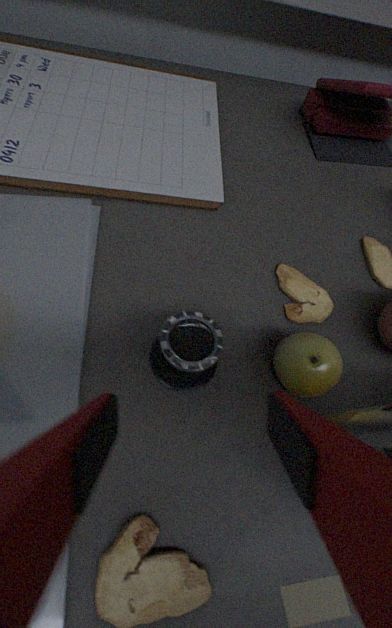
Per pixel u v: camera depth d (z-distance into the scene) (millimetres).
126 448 179
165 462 179
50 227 232
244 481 182
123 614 143
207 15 334
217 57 371
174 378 194
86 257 229
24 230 227
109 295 220
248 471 185
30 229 229
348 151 347
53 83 307
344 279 266
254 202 289
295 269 255
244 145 324
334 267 270
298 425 71
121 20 335
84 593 148
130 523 159
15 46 323
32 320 199
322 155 338
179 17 335
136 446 180
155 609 146
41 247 223
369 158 351
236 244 262
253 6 329
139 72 342
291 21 342
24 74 305
